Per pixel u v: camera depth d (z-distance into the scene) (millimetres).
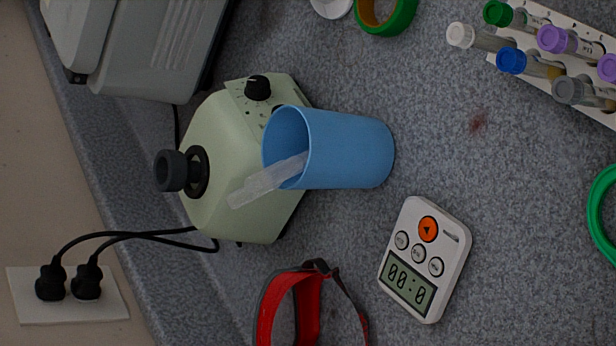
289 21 712
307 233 673
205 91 850
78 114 999
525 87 475
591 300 423
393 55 586
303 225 679
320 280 627
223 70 817
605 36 387
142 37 735
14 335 644
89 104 1036
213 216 637
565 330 438
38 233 784
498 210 491
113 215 839
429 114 551
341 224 633
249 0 777
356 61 625
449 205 530
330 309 640
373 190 601
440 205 537
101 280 759
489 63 502
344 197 631
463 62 523
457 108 527
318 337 653
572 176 441
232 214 638
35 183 859
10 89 1020
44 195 847
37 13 1236
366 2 603
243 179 612
